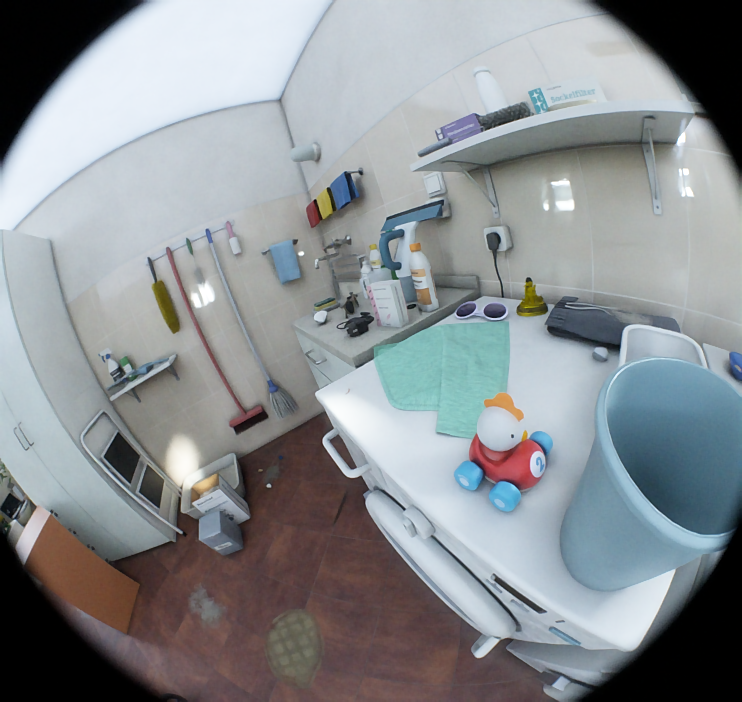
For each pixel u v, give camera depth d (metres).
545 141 0.284
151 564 0.681
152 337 1.111
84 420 0.662
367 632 0.469
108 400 0.960
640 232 0.257
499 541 0.149
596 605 0.052
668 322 0.213
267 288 1.452
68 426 0.519
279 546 0.882
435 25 0.265
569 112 0.161
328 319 0.893
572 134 0.223
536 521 0.149
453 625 0.428
